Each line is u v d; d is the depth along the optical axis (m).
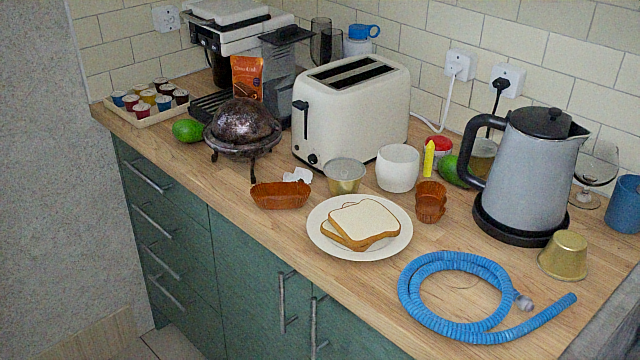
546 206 0.995
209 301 1.528
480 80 1.283
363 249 0.997
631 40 1.020
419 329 0.867
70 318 1.748
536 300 0.921
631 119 1.074
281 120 1.359
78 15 1.375
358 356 1.068
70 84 1.441
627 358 1.034
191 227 1.416
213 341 1.631
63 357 1.775
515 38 1.181
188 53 1.641
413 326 0.872
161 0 1.512
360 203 1.078
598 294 0.935
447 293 0.932
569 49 1.108
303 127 1.200
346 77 1.189
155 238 1.647
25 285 1.589
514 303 0.915
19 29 1.302
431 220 1.071
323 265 0.984
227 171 1.230
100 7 1.405
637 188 1.007
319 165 1.206
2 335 1.604
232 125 1.132
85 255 1.690
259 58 1.264
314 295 1.099
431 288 0.941
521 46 1.178
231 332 1.499
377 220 1.038
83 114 1.500
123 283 1.841
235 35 1.259
